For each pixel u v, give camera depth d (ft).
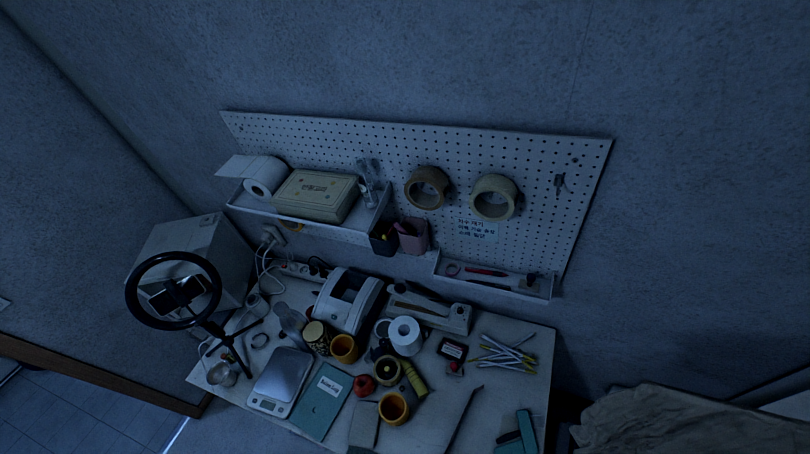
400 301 4.170
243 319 4.566
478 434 3.271
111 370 4.641
